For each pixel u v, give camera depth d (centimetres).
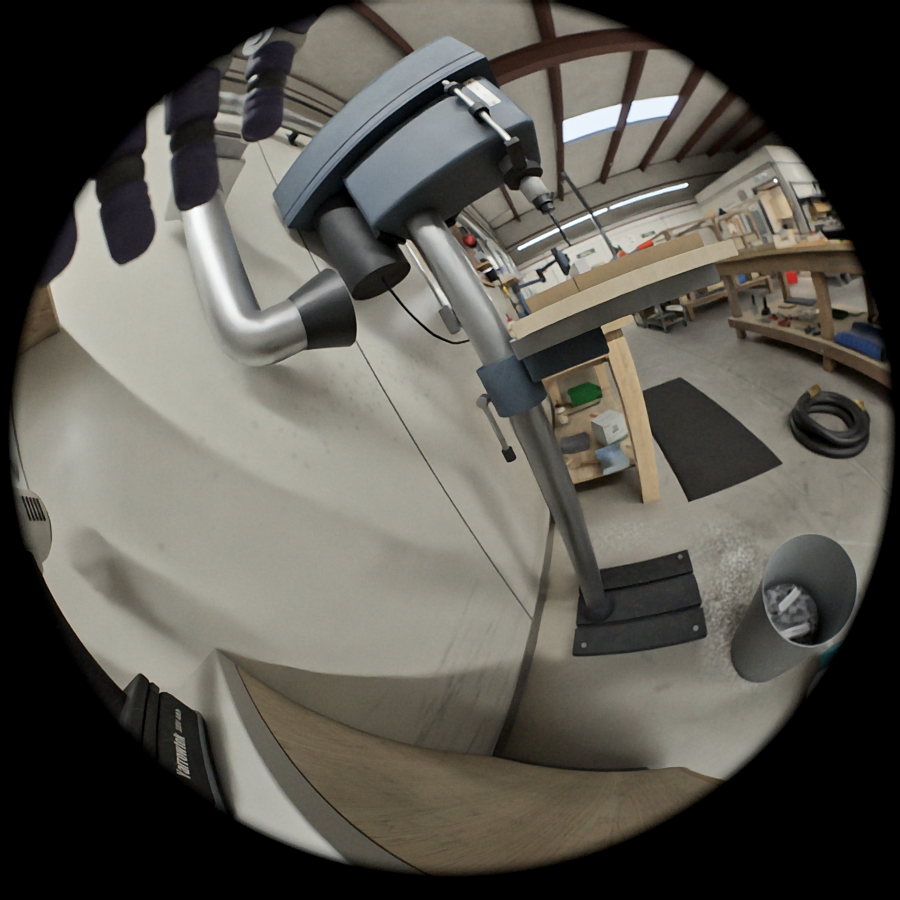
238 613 18.9
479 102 16.3
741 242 160.0
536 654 69.2
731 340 161.8
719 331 194.0
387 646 33.3
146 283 15.1
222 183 17.0
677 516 83.6
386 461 48.4
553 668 60.8
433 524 53.5
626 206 419.0
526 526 95.1
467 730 35.1
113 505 10.5
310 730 11.7
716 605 42.5
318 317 25.9
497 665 53.1
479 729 37.6
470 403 86.2
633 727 27.7
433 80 14.9
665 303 334.3
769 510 48.3
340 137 24.1
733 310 145.0
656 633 48.1
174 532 16.4
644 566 72.3
